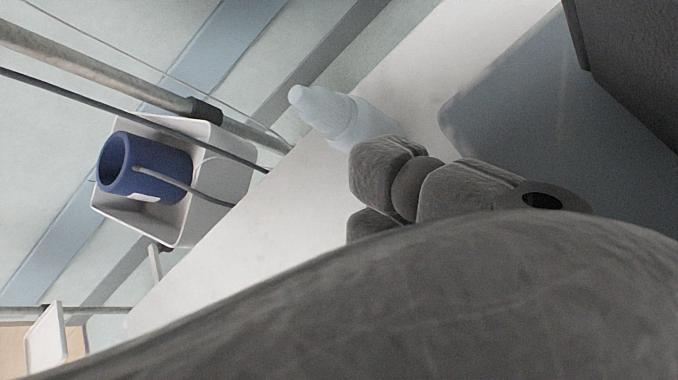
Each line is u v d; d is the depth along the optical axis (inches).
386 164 3.54
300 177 8.72
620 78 3.19
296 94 5.66
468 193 2.97
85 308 51.69
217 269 9.63
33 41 20.80
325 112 5.84
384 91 7.93
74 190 55.58
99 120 49.14
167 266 70.08
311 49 54.67
